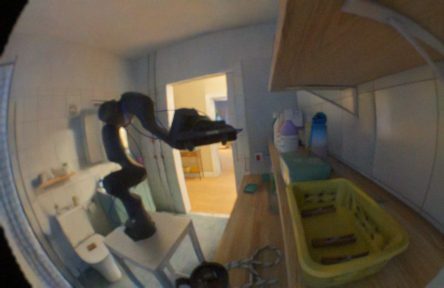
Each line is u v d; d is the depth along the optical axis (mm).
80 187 933
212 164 3661
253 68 1223
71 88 822
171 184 2064
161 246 515
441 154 90
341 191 246
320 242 157
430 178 113
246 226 662
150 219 625
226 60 1656
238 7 1153
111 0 535
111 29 901
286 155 433
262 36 1538
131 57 1675
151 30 1234
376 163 297
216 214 2098
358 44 125
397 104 204
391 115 230
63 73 668
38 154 434
